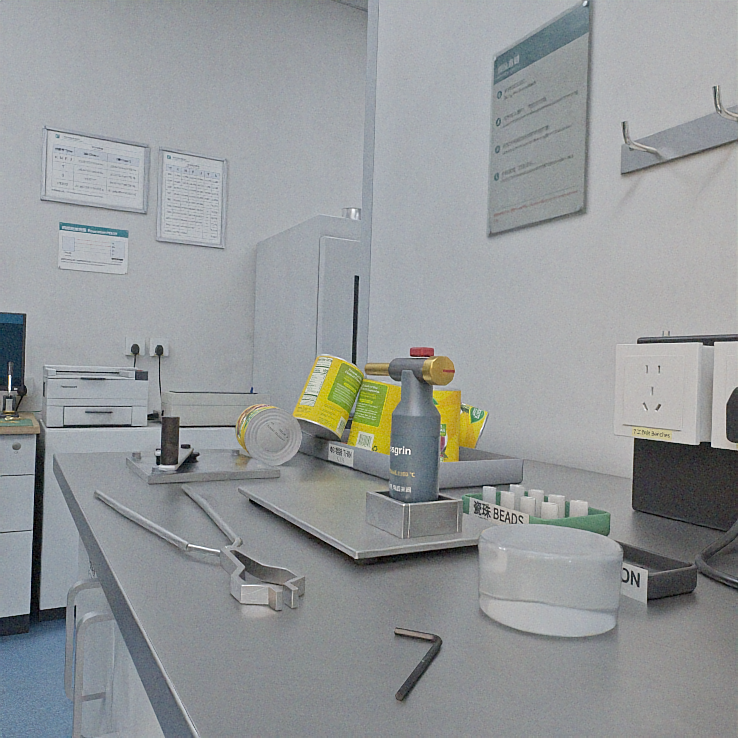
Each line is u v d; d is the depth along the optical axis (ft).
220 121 10.988
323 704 0.836
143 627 1.064
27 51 9.616
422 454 1.580
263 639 1.030
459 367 3.919
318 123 11.838
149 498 2.081
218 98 10.967
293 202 11.628
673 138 2.672
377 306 4.810
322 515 1.739
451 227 4.032
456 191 3.998
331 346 8.915
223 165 10.988
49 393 8.323
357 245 9.084
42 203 9.735
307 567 1.411
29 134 9.642
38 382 9.741
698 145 2.573
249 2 11.199
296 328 9.571
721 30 2.525
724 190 2.495
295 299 9.637
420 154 4.363
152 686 0.965
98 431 8.311
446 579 1.360
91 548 1.654
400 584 1.318
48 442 8.041
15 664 7.009
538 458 3.319
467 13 3.954
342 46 12.046
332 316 8.917
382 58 4.854
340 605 1.190
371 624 1.105
